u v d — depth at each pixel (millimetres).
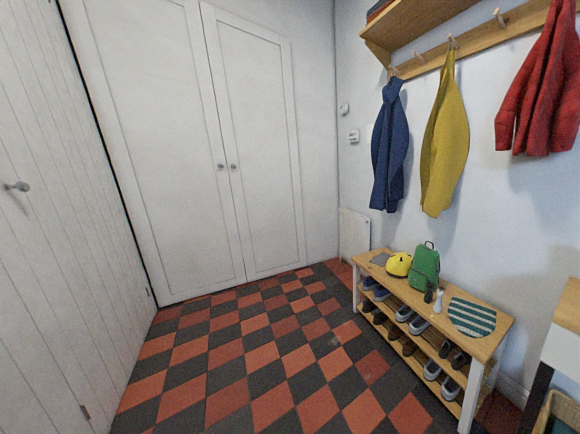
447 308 932
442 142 943
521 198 827
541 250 799
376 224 1679
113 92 1085
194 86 1276
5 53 640
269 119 1581
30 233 615
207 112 1337
